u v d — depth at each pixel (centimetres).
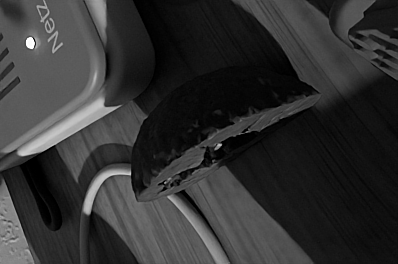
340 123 10.4
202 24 13.0
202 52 13.1
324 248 11.3
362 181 10.3
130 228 17.3
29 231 24.4
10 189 25.6
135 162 10.9
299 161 11.3
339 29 8.8
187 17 13.4
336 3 8.8
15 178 24.8
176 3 13.6
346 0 8.7
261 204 12.4
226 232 13.6
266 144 12.0
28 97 15.4
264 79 9.6
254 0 11.6
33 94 15.1
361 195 10.4
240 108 8.8
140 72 13.3
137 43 13.2
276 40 11.3
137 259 17.2
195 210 14.1
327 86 10.5
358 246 10.7
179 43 13.8
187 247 15.0
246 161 12.6
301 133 11.2
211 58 12.9
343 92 10.3
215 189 13.6
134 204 16.8
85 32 12.4
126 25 13.2
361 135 10.2
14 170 24.8
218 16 12.5
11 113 16.6
